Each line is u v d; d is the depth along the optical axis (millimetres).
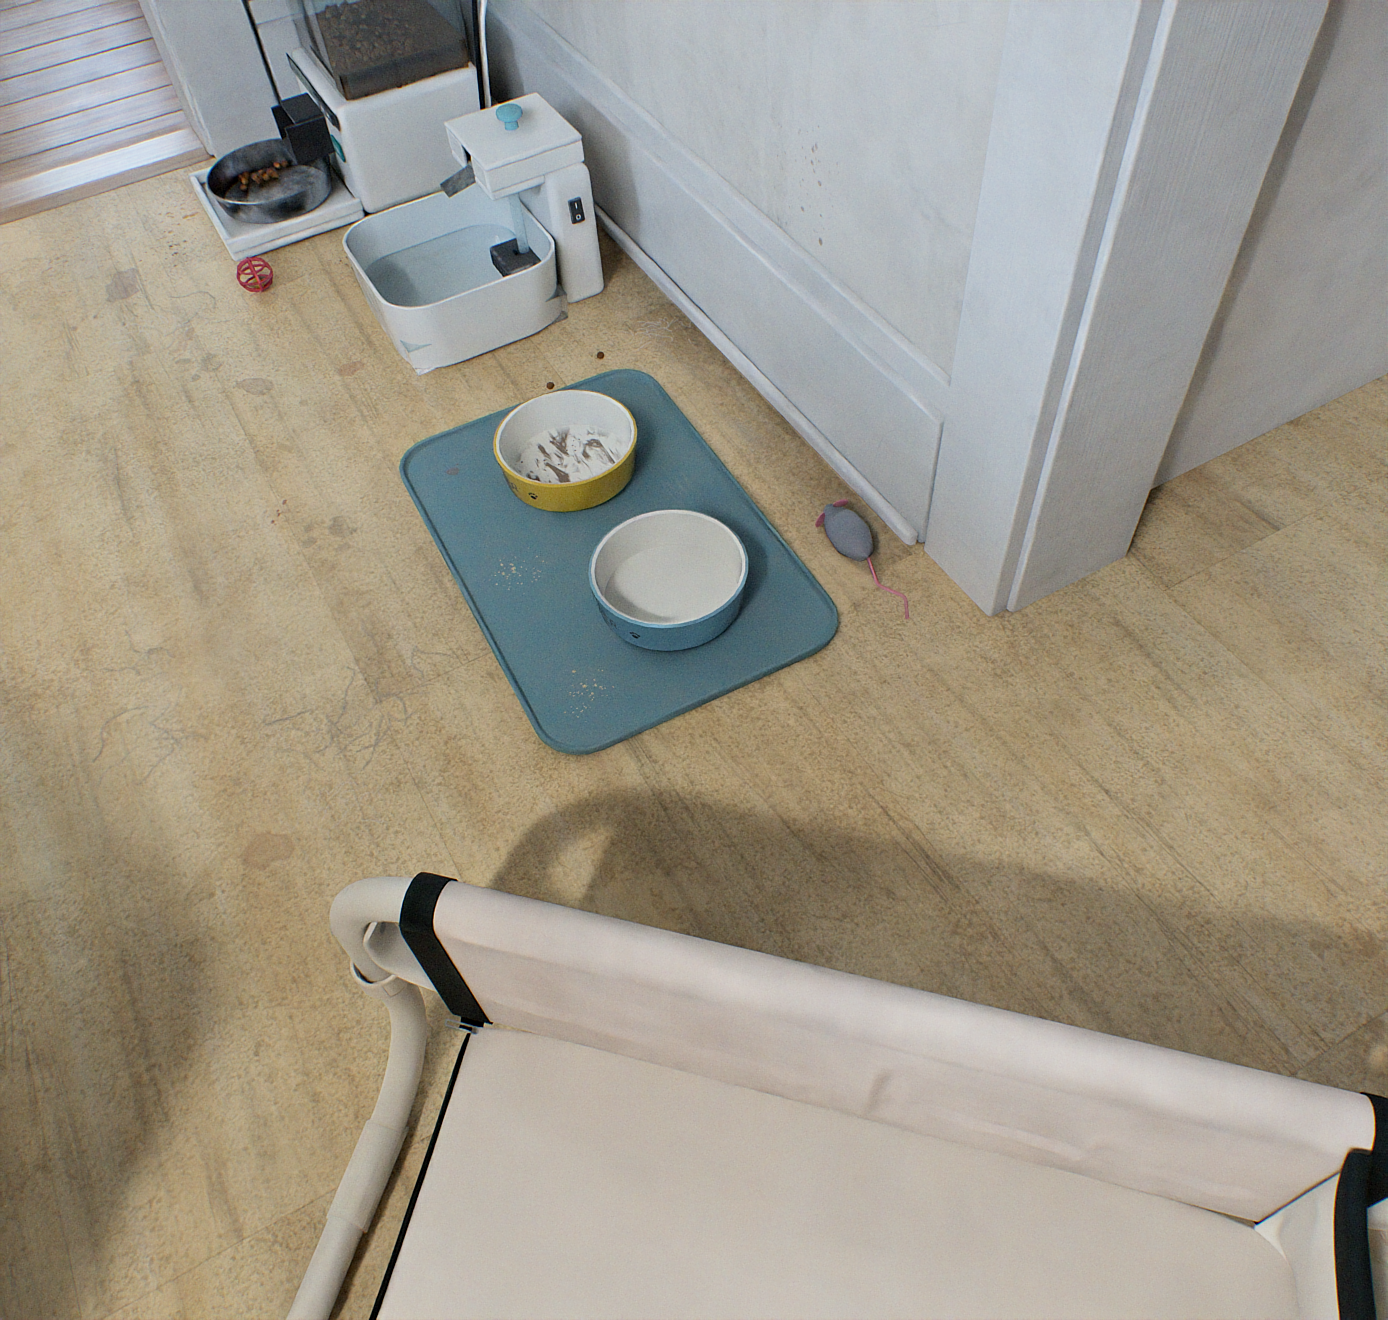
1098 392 781
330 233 1361
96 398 1198
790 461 1079
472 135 1129
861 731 892
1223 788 843
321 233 1362
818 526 1004
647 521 986
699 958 524
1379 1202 536
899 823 841
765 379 1123
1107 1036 496
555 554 1019
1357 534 983
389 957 629
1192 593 955
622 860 836
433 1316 560
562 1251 575
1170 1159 527
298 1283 680
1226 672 905
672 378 1162
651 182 1179
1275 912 783
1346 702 881
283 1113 741
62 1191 720
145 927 827
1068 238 678
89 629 1004
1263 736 868
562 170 1134
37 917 837
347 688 945
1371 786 837
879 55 793
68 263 1356
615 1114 612
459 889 554
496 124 1140
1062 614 949
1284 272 886
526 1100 619
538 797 873
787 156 957
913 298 883
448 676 948
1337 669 900
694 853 836
